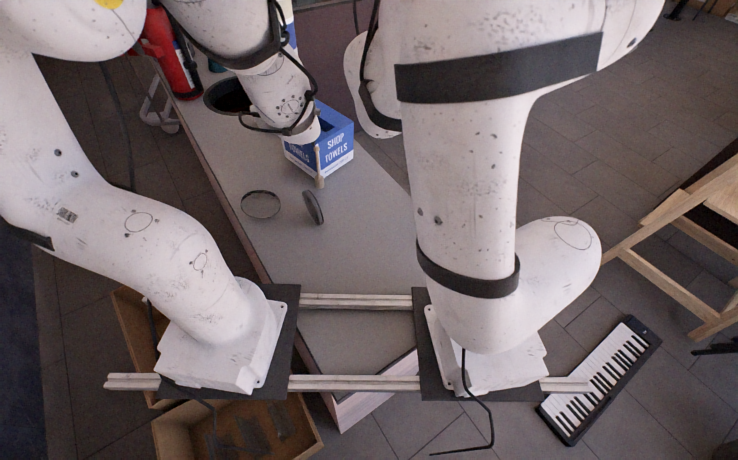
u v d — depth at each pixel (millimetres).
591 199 1929
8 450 969
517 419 1217
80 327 1345
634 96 2662
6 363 1111
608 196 1950
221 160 757
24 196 261
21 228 270
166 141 2065
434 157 177
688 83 2836
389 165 2026
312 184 724
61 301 1408
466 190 174
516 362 413
